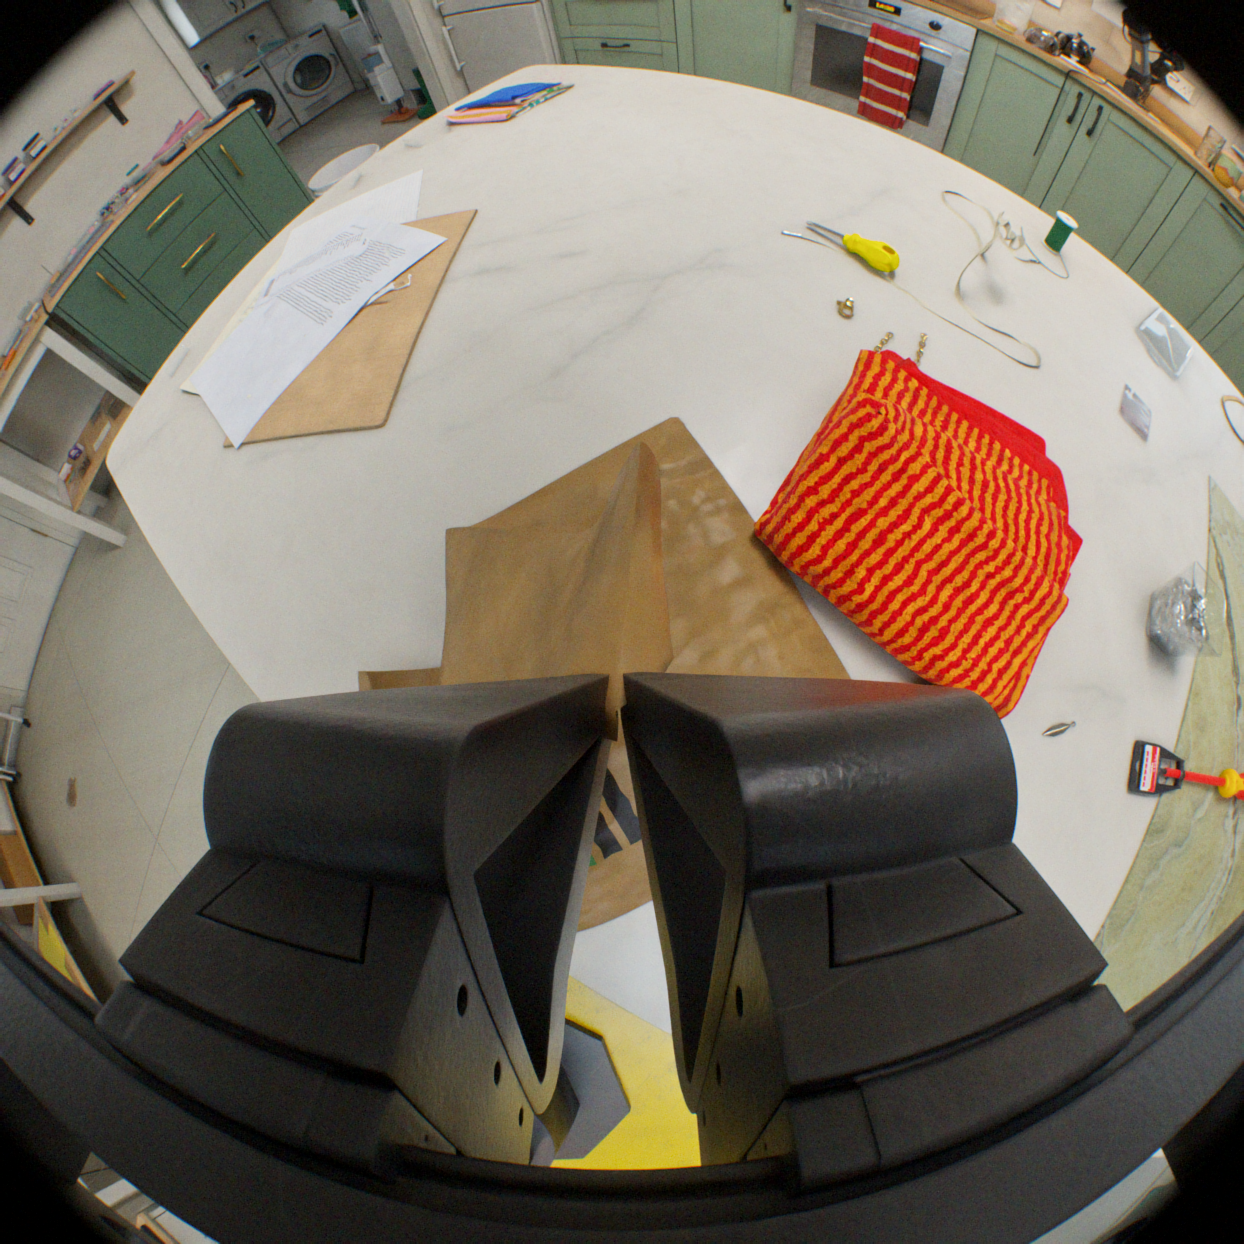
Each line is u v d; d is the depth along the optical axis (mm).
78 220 665
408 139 513
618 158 429
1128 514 288
